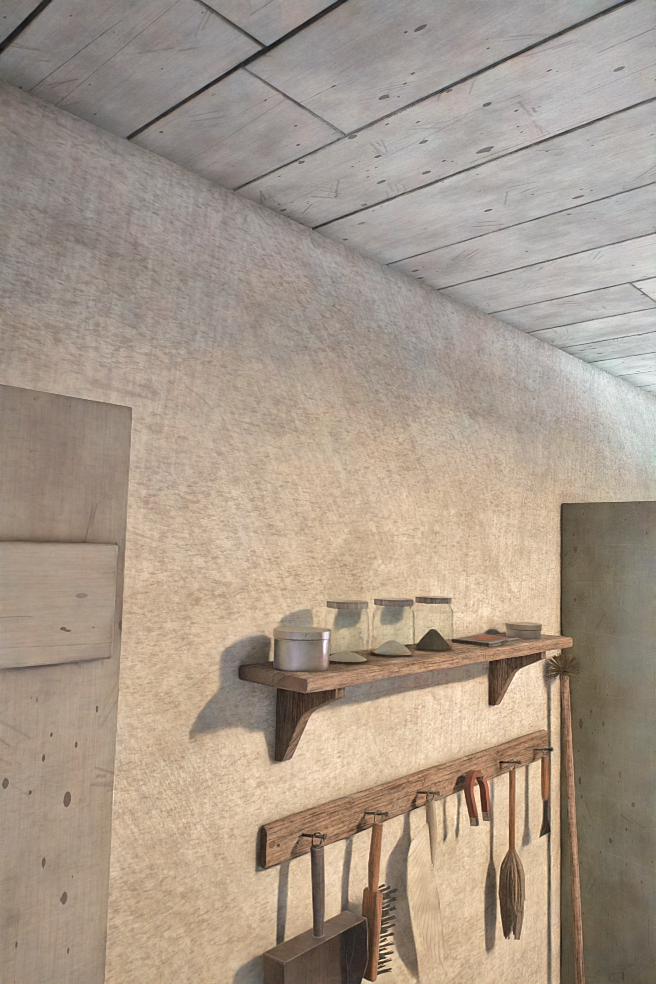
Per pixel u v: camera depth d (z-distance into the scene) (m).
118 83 0.953
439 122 1.021
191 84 0.951
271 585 1.267
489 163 1.123
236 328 1.230
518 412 1.930
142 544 1.082
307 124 1.034
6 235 0.950
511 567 1.875
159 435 1.110
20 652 0.767
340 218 1.326
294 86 0.950
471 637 1.608
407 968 1.505
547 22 0.824
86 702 0.834
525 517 1.938
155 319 1.113
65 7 0.821
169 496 1.120
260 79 0.941
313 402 1.360
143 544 1.083
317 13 0.820
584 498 2.210
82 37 0.868
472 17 0.820
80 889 0.820
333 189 1.219
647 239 1.376
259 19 0.832
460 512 1.710
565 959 1.979
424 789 1.536
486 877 1.736
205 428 1.175
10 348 0.948
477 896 1.705
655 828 1.852
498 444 1.849
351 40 0.862
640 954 1.853
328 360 1.394
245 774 1.210
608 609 1.974
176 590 1.123
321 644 1.165
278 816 1.260
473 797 1.585
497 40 0.855
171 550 1.119
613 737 1.939
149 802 1.075
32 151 0.980
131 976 1.044
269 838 1.217
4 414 0.781
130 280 1.083
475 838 1.708
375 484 1.484
